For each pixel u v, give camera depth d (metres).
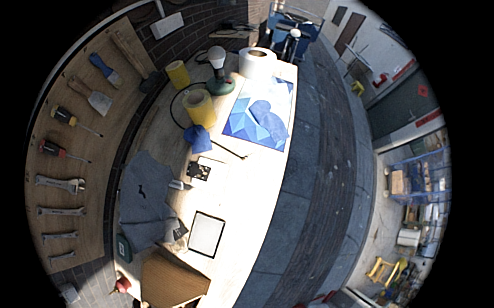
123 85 0.219
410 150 1.312
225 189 0.361
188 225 0.345
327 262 1.026
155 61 0.288
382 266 0.806
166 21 0.145
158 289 0.181
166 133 0.388
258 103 0.396
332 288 0.938
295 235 1.089
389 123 0.815
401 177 0.744
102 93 0.157
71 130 0.099
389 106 0.718
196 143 0.363
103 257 0.247
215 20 0.361
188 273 0.306
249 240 0.339
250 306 0.950
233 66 0.439
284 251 1.066
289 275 1.018
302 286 0.983
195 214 0.350
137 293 0.284
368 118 1.332
